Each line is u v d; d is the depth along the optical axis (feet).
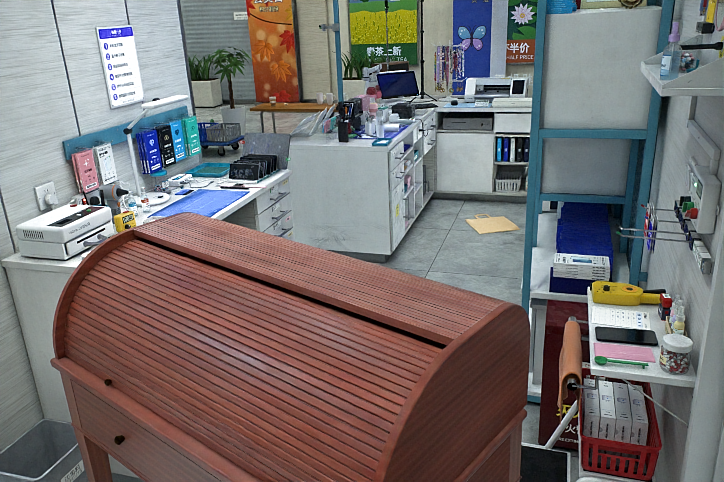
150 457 4.970
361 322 4.246
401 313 4.133
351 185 13.496
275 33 34.275
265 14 34.074
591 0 8.175
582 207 10.375
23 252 7.004
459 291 4.408
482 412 4.156
